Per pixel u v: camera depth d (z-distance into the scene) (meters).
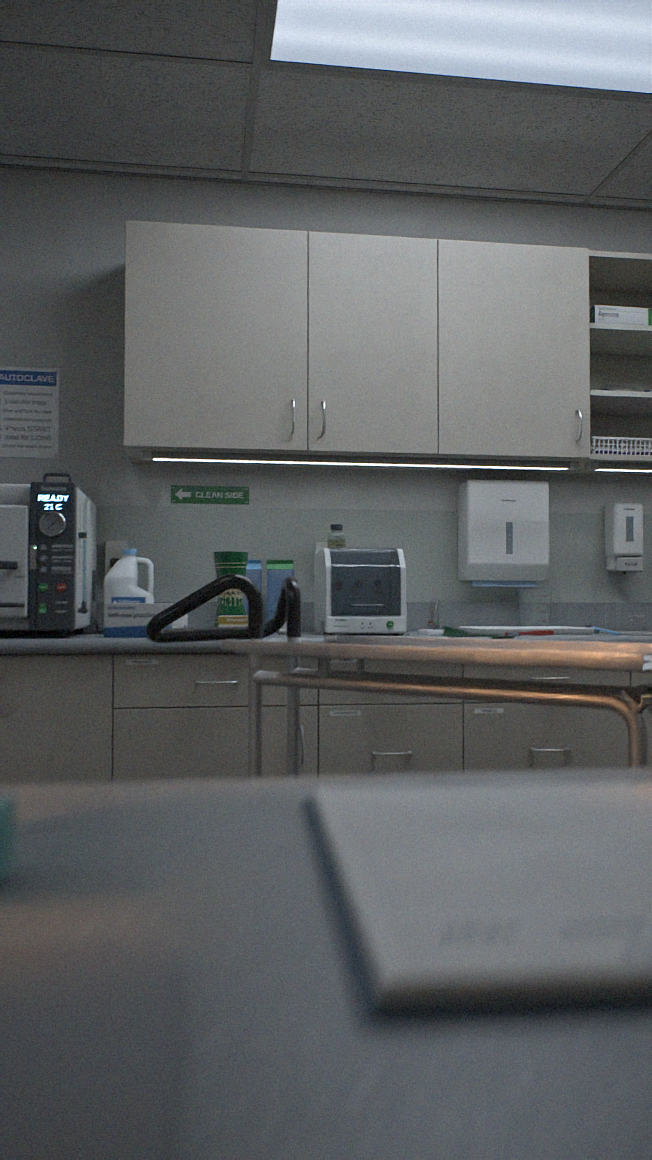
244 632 1.931
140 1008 0.194
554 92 2.550
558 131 2.768
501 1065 0.177
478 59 2.400
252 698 1.708
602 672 2.612
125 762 2.410
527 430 2.875
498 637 2.546
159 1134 0.148
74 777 2.390
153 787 0.446
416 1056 0.180
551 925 0.233
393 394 2.815
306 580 3.096
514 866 0.286
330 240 2.801
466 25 2.259
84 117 2.691
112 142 2.836
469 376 2.853
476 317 2.862
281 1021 0.195
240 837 0.350
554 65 2.426
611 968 0.205
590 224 3.285
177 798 0.421
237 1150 0.149
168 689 2.432
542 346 2.891
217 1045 0.185
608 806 0.371
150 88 2.539
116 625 2.499
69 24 2.260
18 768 2.371
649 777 0.473
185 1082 0.170
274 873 0.303
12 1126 0.150
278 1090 0.168
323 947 0.238
